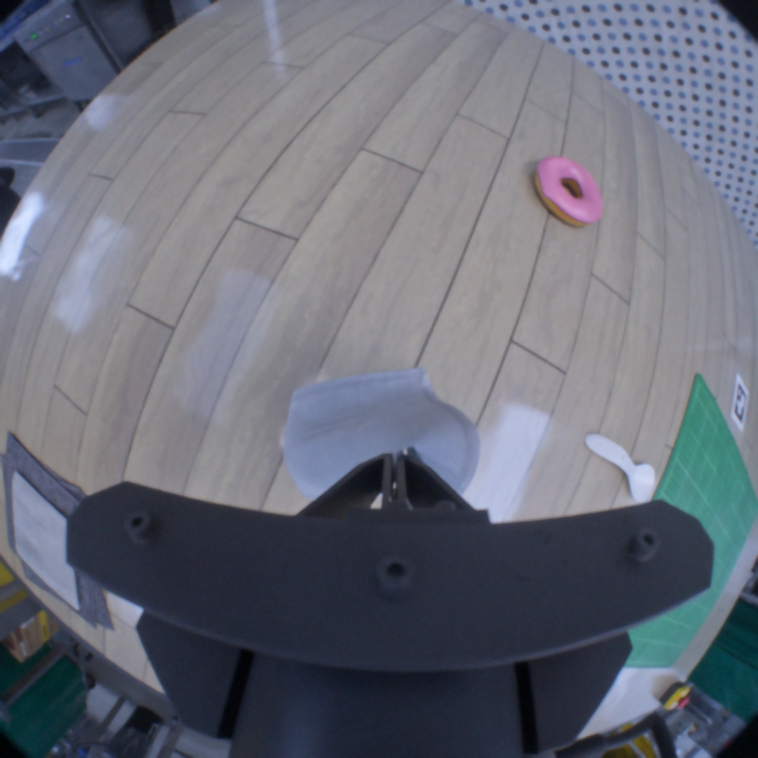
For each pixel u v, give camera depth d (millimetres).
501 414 261
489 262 267
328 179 260
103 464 233
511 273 268
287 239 255
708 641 289
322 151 261
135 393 240
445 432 121
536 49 300
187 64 256
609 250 280
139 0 387
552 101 290
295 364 251
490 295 265
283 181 257
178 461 240
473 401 260
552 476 263
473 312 263
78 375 234
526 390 264
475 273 265
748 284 321
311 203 258
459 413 156
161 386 242
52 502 218
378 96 269
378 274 259
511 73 288
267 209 255
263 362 250
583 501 265
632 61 235
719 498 285
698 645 285
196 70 256
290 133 260
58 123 937
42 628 483
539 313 268
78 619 214
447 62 280
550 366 267
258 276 252
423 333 259
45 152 928
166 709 851
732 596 298
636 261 284
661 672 273
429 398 228
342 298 256
